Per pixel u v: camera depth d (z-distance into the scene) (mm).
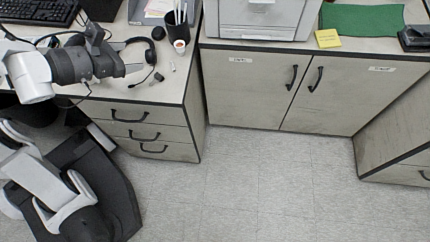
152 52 804
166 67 829
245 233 1244
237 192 1340
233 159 1429
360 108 1130
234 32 835
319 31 861
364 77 937
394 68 874
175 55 853
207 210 1303
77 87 805
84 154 1295
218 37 885
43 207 1021
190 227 1267
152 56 800
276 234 1236
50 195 1025
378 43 841
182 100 765
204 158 1439
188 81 826
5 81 829
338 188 1329
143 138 1134
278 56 891
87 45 585
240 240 1230
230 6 748
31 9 958
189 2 976
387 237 1209
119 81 809
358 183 1337
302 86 1034
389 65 865
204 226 1267
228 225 1264
